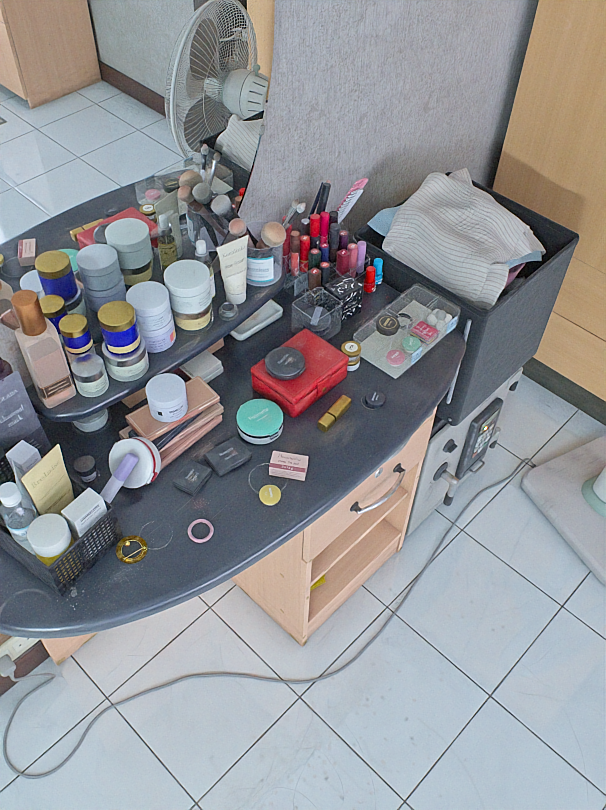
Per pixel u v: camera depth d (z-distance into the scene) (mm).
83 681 1679
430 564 1885
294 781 1557
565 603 1825
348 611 1800
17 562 1070
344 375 1299
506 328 1488
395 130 1576
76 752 1583
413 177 1739
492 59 1703
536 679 1704
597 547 1875
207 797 1534
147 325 1174
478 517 1976
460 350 1363
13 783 1542
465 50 1602
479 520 1971
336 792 1545
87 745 1593
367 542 1806
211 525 1111
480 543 1927
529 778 1570
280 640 1750
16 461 1057
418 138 1660
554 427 2177
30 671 1684
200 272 1195
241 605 1804
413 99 1561
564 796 1549
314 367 1256
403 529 1814
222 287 1329
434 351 1357
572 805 1538
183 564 1074
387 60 1425
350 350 1296
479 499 2013
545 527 1961
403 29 1408
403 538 1862
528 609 1813
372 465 1198
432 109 1636
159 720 1629
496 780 1566
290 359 1243
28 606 1028
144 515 1125
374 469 1205
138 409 1188
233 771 1566
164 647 1734
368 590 1836
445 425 1647
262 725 1627
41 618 1018
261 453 1203
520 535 1944
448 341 1375
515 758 1594
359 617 1791
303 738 1612
